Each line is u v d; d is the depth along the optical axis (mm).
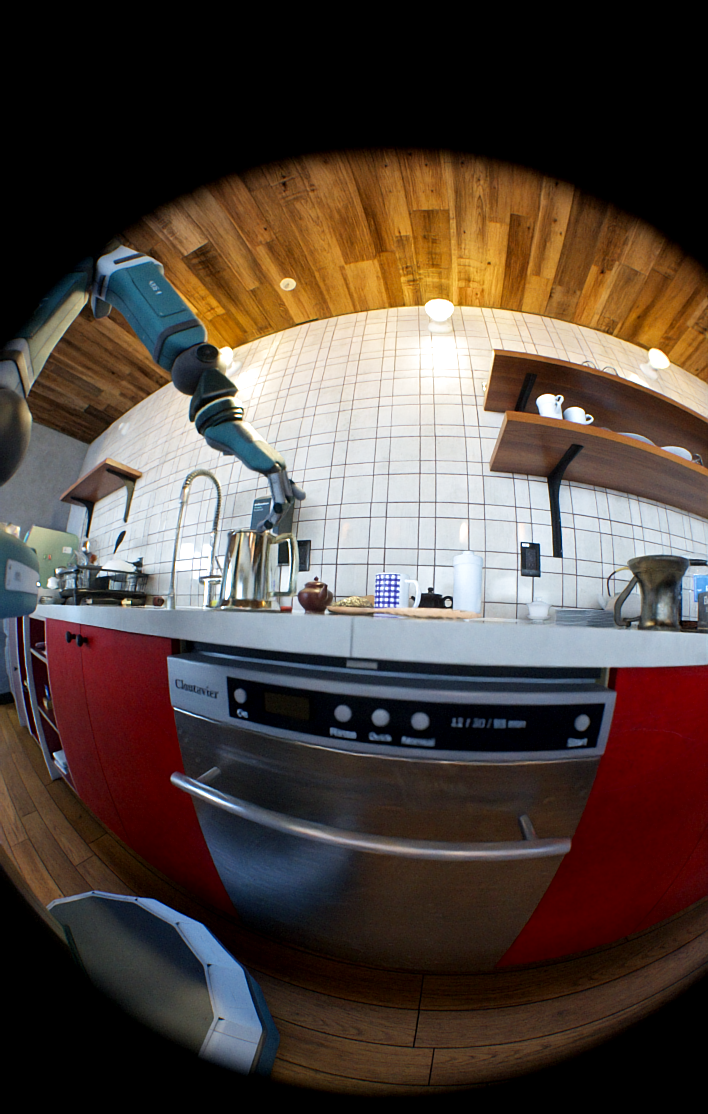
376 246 484
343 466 947
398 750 277
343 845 229
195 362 186
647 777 242
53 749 600
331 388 950
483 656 256
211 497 1049
